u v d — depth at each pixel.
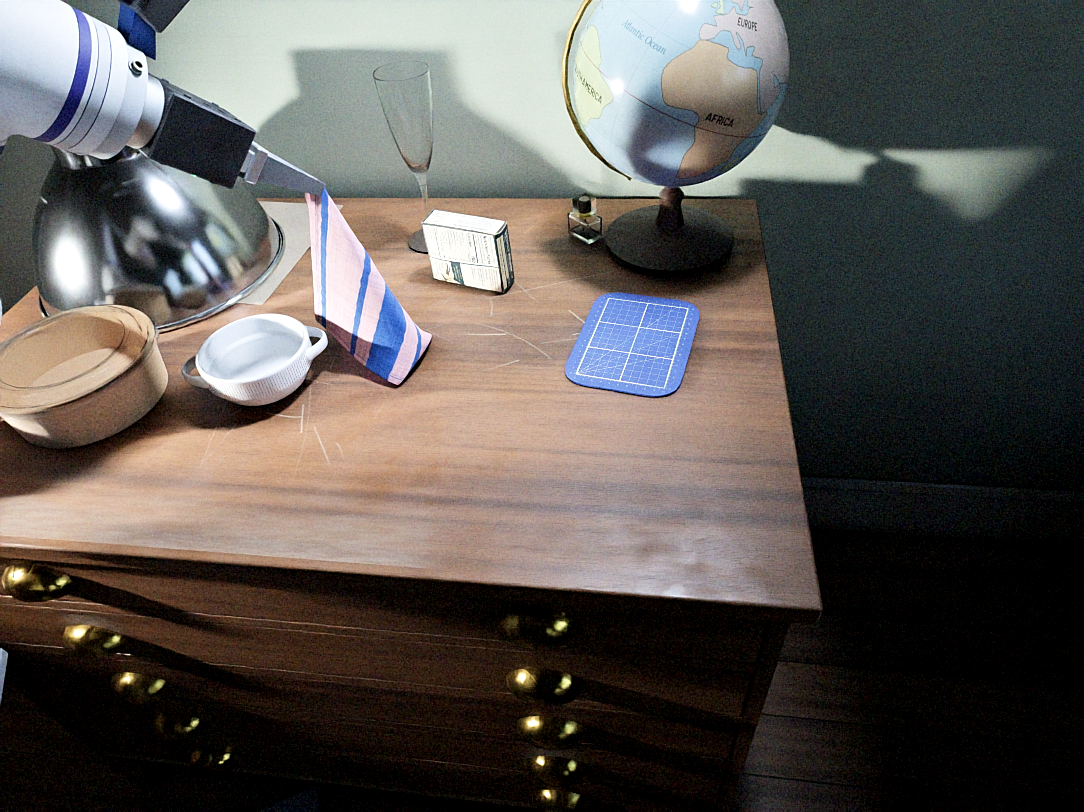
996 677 1.338
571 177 1.123
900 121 1.002
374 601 0.714
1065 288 1.142
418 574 0.639
